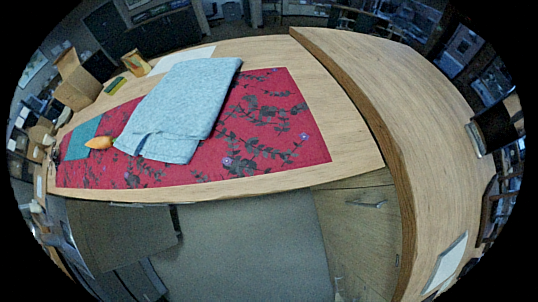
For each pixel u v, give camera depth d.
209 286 0.660
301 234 0.901
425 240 0.124
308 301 0.547
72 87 0.238
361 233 0.359
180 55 0.437
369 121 0.269
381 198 0.282
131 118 0.293
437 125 0.224
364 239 0.335
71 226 0.156
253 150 0.266
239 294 0.625
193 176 0.249
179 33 1.734
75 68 0.224
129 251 0.356
